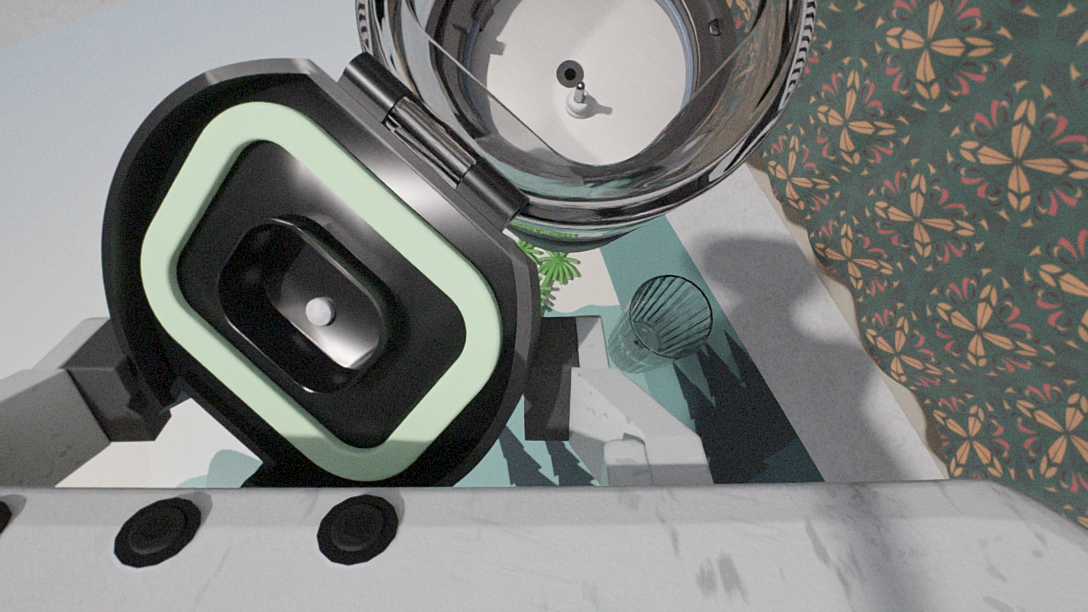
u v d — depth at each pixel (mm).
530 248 626
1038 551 59
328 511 63
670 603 55
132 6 658
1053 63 364
